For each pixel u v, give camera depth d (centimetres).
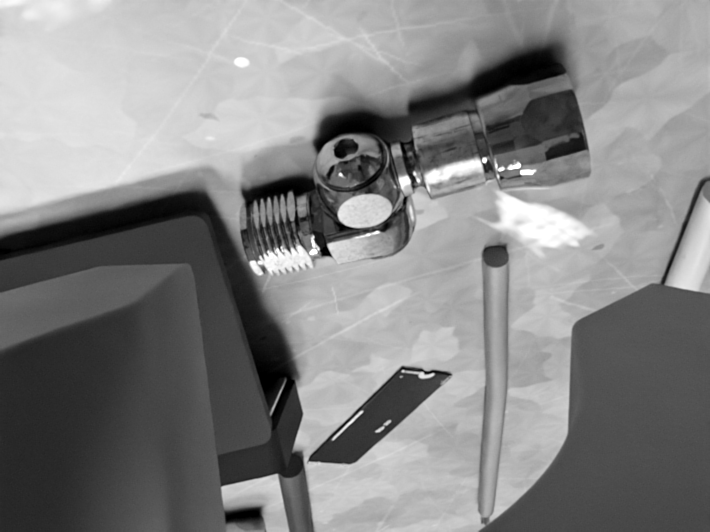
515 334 34.0
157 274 11.1
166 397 10.6
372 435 38.6
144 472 10.0
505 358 33.8
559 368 36.7
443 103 23.8
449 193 23.2
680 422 6.4
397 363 34.3
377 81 22.8
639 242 30.4
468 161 22.5
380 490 43.9
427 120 24.2
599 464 5.8
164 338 10.6
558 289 31.9
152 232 24.4
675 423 6.4
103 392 9.3
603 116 25.1
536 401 38.8
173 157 23.8
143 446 10.0
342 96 23.0
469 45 22.3
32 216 24.7
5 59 20.5
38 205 24.4
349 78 22.6
